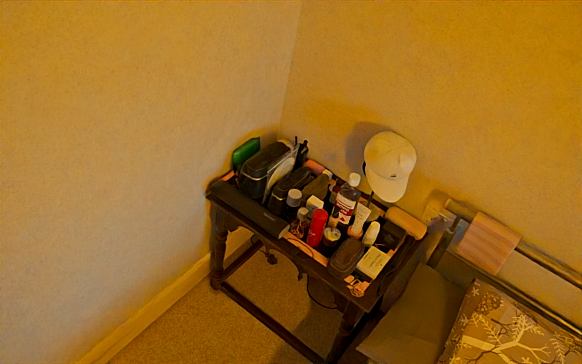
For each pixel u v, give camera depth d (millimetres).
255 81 1886
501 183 1729
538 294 1861
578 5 1336
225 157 2003
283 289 2427
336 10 1786
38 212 1339
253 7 1635
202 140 1803
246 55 1747
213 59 1607
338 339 1932
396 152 1705
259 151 1982
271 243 1836
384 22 1697
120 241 1718
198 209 2048
